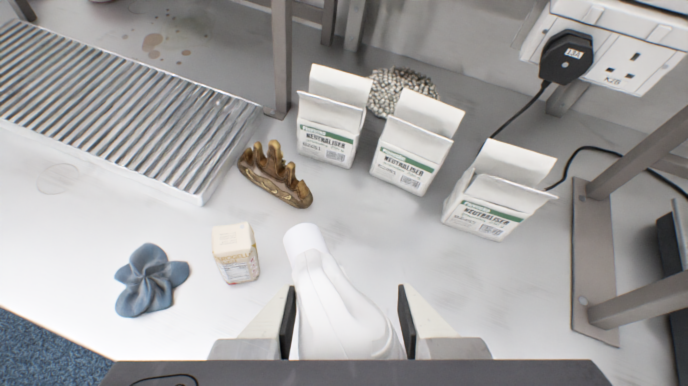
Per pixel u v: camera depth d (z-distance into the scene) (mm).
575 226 561
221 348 104
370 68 729
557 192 602
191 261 482
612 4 377
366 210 549
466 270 511
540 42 429
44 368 1167
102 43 696
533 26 445
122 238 490
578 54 395
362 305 123
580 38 398
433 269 508
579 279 513
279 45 525
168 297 446
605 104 692
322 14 706
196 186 511
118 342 422
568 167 628
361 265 501
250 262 413
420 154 502
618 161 543
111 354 415
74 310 437
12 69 606
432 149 485
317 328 109
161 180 511
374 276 494
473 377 81
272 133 614
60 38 649
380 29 740
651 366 463
